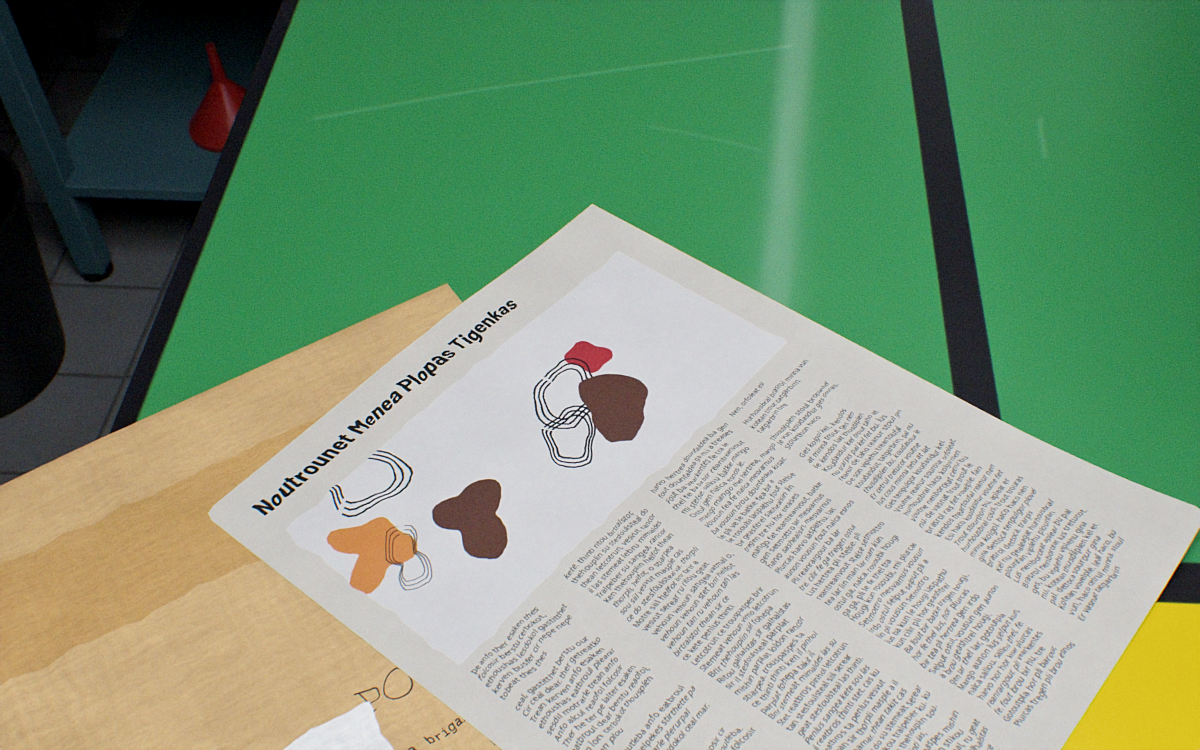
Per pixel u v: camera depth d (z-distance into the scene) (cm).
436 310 55.0
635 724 42.5
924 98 64.0
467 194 60.3
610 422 50.9
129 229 191.8
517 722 42.7
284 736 42.6
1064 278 55.8
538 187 60.5
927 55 66.3
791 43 67.2
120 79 187.3
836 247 57.4
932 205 59.0
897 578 46.2
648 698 43.1
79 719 43.2
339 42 68.4
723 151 61.8
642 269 56.7
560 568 46.5
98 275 184.0
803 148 61.8
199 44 192.4
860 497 48.6
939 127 62.5
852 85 64.8
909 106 63.6
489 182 60.8
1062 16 68.2
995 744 41.9
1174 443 49.9
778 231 58.1
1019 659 44.0
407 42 68.2
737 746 42.0
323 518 48.2
